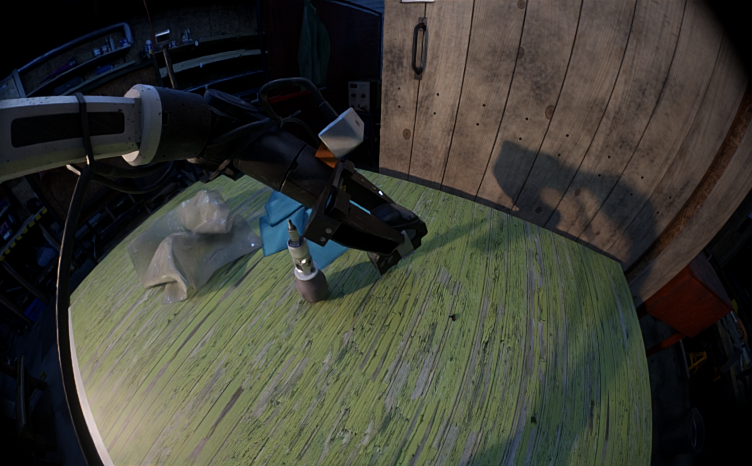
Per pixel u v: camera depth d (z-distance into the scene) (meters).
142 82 0.597
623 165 0.317
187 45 1.540
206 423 0.182
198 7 1.440
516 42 0.317
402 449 0.187
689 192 0.189
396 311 0.324
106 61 0.865
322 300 0.335
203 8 1.510
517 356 0.261
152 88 0.075
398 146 0.710
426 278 0.367
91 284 0.293
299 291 0.302
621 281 0.339
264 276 0.362
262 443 0.180
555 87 0.333
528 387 0.225
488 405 0.217
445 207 0.513
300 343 0.283
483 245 0.424
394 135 0.690
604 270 0.367
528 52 0.317
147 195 1.160
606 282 0.342
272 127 0.169
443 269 0.381
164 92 0.083
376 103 1.902
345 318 0.314
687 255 0.237
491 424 0.198
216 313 0.303
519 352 0.265
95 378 0.158
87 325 0.219
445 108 0.539
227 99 0.140
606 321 0.276
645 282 0.384
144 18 0.938
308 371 0.255
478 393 0.231
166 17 1.179
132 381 0.186
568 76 0.296
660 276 0.334
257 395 0.224
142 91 0.068
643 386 0.161
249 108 0.160
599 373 0.211
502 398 0.221
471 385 0.240
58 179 0.362
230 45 2.279
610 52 0.190
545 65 0.314
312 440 0.192
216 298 0.323
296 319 0.309
